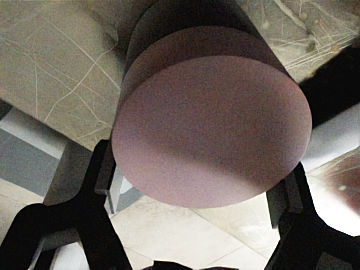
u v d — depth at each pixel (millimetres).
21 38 179
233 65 100
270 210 147
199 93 106
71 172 612
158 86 104
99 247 107
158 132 116
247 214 293
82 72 192
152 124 113
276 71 102
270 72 102
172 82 103
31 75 193
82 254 534
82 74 193
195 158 126
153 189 137
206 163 128
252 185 138
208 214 291
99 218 118
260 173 133
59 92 201
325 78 204
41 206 121
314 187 271
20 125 690
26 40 179
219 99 108
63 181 594
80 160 642
